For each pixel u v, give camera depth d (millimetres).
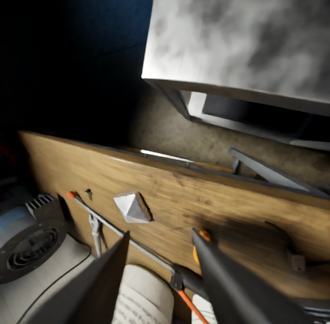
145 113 1103
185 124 978
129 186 206
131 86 1076
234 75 124
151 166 176
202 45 128
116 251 69
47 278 385
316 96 100
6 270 258
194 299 227
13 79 1269
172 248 212
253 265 149
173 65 149
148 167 176
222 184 138
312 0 82
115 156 206
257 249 139
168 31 137
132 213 192
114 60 1064
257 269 148
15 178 665
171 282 202
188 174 159
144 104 1078
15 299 319
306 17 87
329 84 93
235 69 122
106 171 223
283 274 133
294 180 291
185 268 209
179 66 146
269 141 752
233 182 145
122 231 273
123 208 197
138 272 267
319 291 119
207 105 657
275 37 99
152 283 246
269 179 371
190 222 173
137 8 831
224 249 162
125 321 184
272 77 110
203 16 118
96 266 55
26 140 397
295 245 117
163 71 157
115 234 295
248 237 140
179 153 1082
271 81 112
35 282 368
